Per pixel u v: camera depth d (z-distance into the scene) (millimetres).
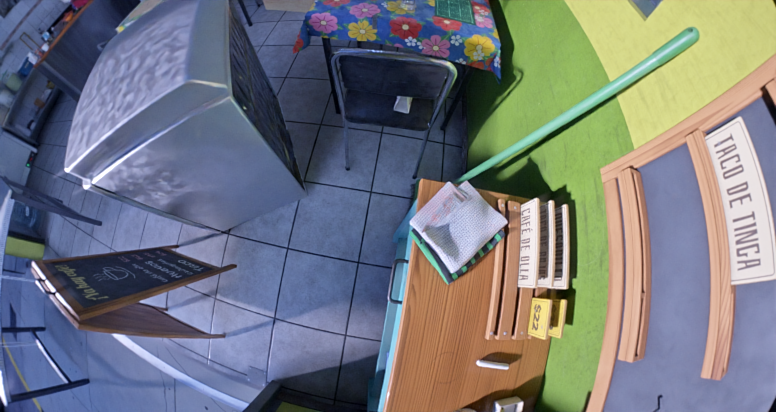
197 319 1109
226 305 1148
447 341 428
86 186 418
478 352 420
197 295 1151
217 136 588
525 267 435
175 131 485
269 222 1291
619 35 279
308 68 1620
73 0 855
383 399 471
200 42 459
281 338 1114
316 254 1250
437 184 521
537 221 425
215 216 1020
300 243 1264
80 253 1143
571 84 470
